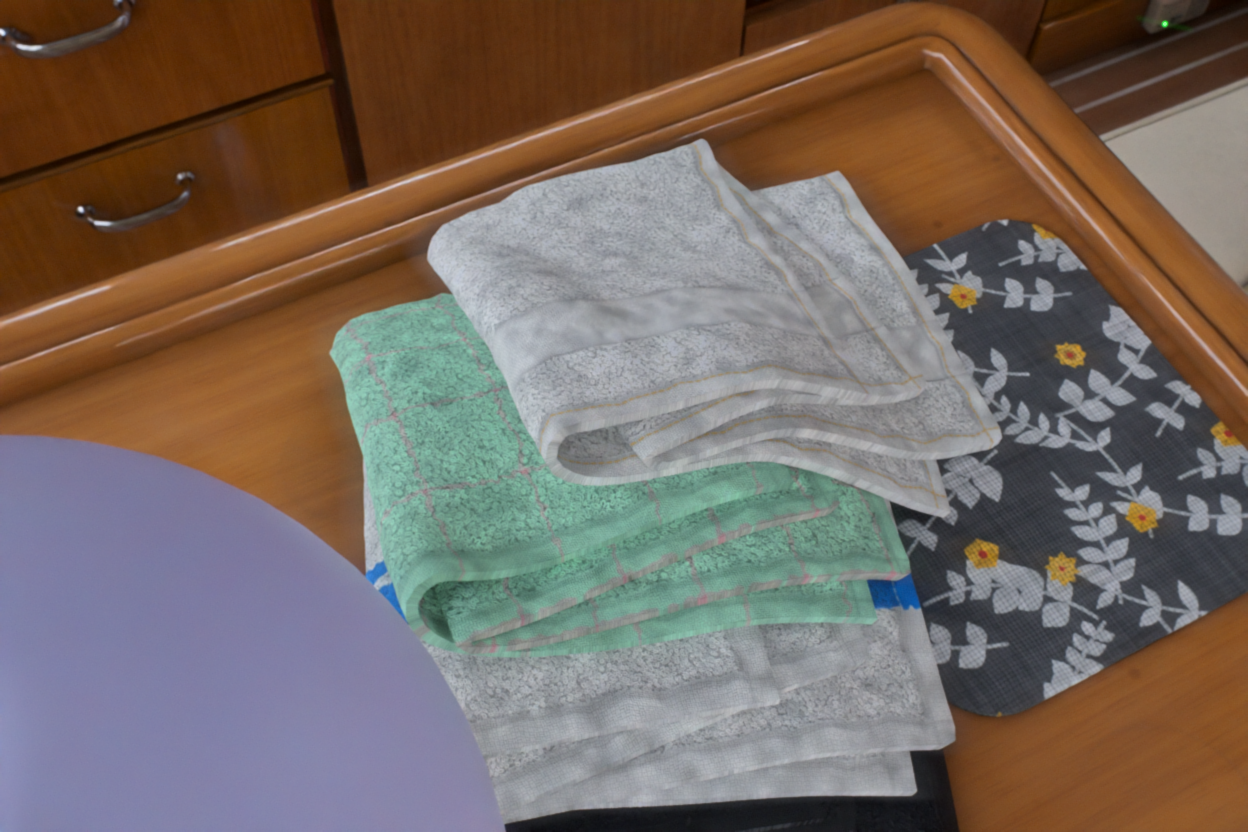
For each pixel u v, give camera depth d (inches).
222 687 8.08
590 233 22.33
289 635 8.64
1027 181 24.56
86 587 8.20
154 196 55.88
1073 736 18.92
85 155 53.10
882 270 22.84
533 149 23.85
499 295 20.01
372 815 8.30
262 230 22.73
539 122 63.15
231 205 58.16
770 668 17.88
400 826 8.46
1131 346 22.49
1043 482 21.02
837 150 24.85
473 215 22.48
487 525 18.07
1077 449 21.37
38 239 54.75
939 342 22.18
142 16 49.54
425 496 18.07
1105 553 20.38
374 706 8.80
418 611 17.38
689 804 17.54
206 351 22.07
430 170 23.57
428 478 18.26
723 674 17.84
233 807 7.71
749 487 18.70
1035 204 24.27
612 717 17.50
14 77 48.95
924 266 23.30
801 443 19.27
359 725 8.58
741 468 18.87
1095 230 23.56
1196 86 79.08
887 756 18.12
